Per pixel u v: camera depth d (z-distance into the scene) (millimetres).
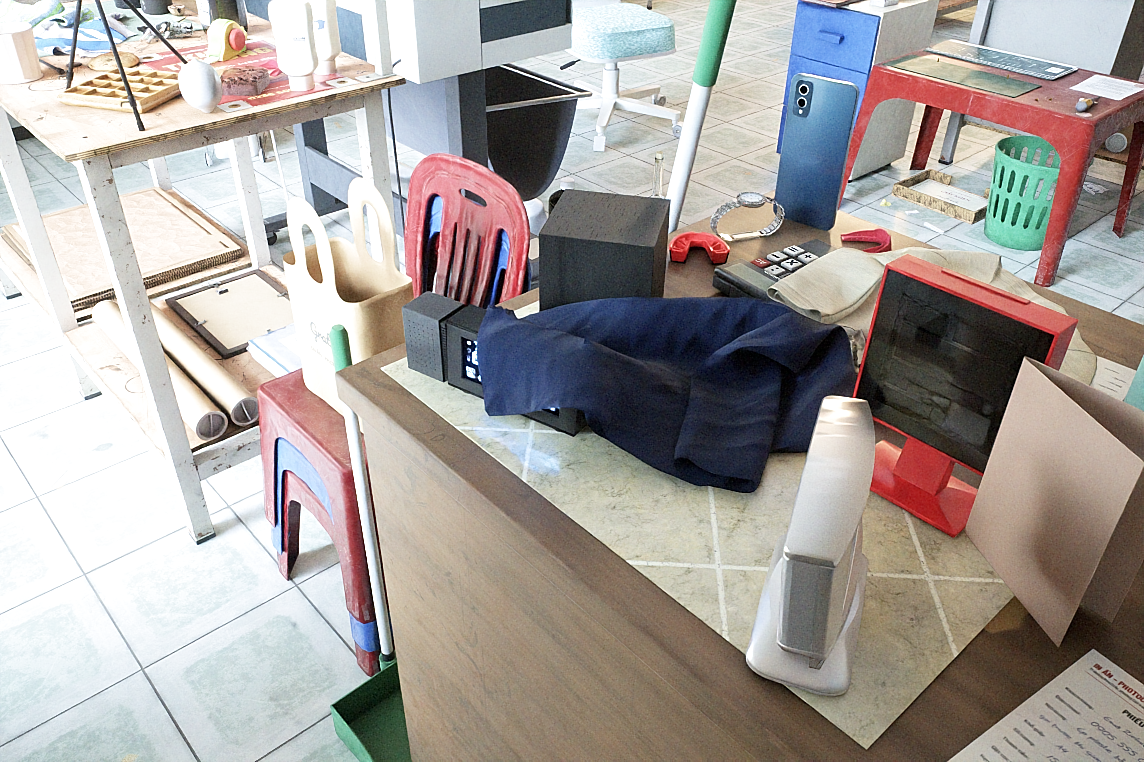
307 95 1608
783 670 545
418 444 738
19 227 2575
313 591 1792
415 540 875
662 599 604
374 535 1409
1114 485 511
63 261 2410
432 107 2517
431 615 918
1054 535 563
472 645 865
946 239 3087
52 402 2294
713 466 681
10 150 1949
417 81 2020
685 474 689
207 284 2408
